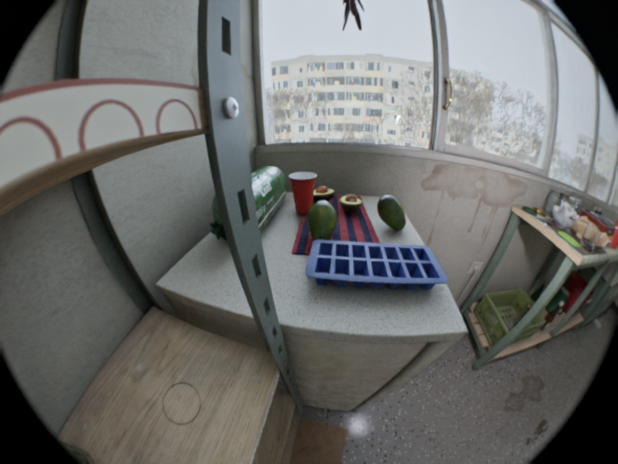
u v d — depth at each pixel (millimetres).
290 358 292
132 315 241
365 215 508
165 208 338
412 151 612
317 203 391
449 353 730
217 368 201
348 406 496
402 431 439
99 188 187
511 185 528
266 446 247
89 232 173
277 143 765
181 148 363
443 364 684
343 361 260
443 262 791
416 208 703
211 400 158
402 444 382
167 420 116
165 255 341
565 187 390
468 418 368
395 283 244
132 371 160
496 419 277
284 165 741
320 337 225
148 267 294
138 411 110
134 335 218
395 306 240
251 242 122
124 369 157
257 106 691
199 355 215
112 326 193
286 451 377
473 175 573
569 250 223
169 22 206
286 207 587
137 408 113
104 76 140
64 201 128
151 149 282
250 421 141
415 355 242
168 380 168
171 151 335
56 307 99
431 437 366
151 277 300
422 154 607
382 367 255
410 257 306
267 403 165
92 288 170
